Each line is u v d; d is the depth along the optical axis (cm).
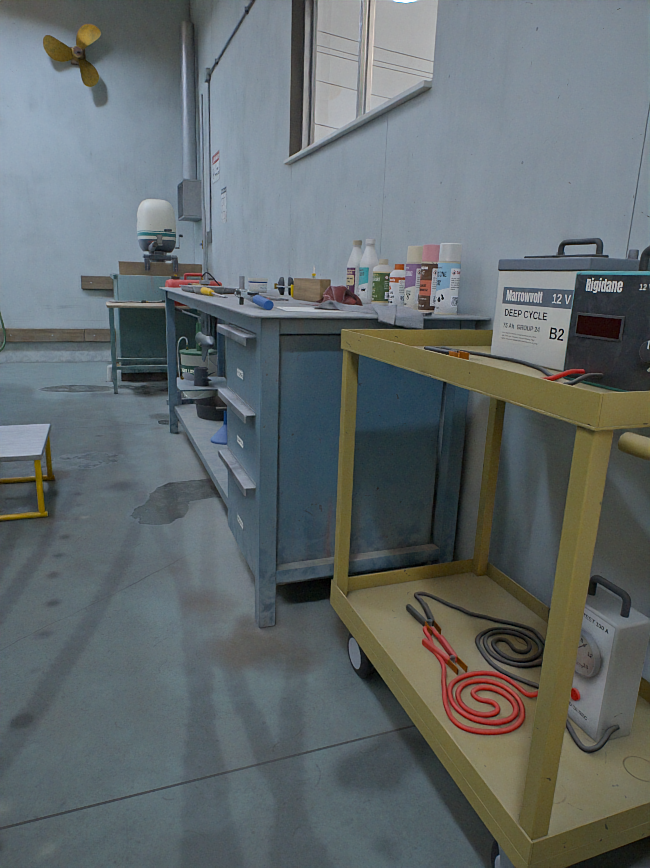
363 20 257.1
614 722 107.9
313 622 179.2
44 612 179.5
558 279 110.9
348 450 144.1
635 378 89.1
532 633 141.9
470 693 119.8
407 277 196.3
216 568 209.9
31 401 458.9
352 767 126.7
